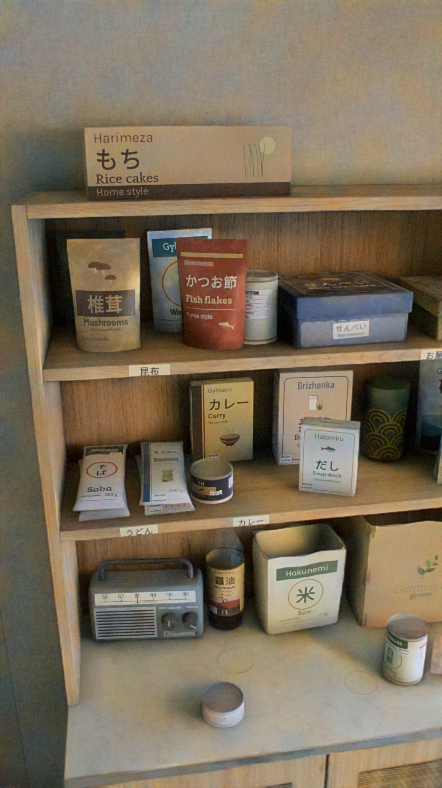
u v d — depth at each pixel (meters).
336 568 1.399
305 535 1.479
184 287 1.100
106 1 1.104
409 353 1.108
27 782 1.650
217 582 1.394
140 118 1.175
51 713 1.586
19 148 1.161
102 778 1.110
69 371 1.031
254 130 0.989
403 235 1.309
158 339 1.171
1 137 1.151
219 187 1.007
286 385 1.287
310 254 1.294
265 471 1.320
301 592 1.401
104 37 1.122
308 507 1.190
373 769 1.215
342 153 1.248
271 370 1.363
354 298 1.096
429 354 1.114
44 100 1.141
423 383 1.353
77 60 1.128
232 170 1.002
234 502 1.209
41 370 1.022
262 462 1.356
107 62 1.136
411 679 1.284
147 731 1.192
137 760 1.135
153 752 1.150
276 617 1.410
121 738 1.178
